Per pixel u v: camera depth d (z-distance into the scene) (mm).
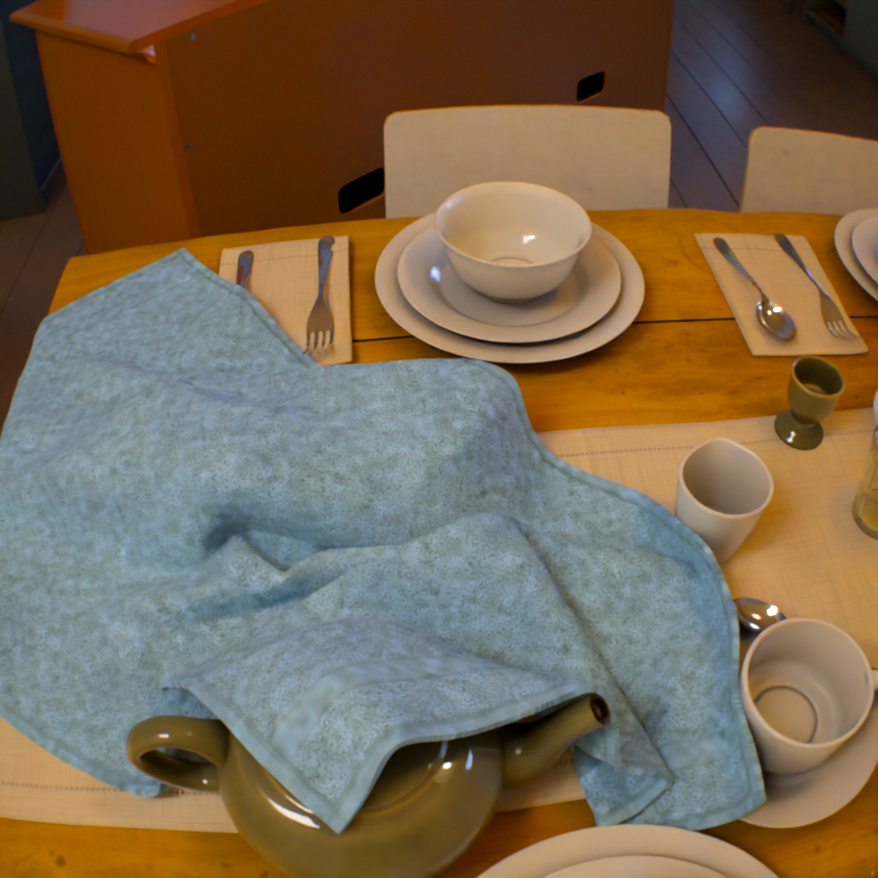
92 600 606
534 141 978
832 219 943
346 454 592
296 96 1221
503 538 580
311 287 840
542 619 566
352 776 405
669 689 534
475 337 750
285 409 620
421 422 614
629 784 506
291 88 1205
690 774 492
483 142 975
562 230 810
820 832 480
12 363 1931
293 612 589
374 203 1484
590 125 964
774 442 703
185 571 615
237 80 1125
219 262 882
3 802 499
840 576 612
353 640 471
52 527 642
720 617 558
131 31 988
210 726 453
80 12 1105
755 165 968
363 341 797
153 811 505
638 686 555
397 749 431
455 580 570
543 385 752
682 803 487
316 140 1304
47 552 635
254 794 427
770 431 712
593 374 760
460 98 1483
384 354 781
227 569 585
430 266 832
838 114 2848
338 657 451
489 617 574
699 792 484
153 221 1301
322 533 599
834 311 807
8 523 648
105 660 573
